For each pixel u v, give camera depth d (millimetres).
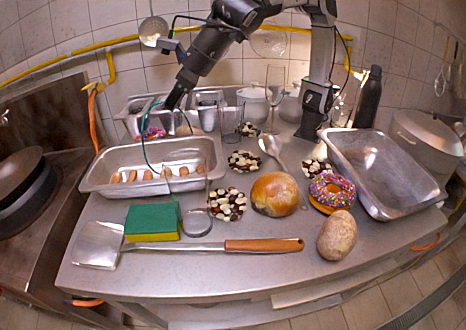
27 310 663
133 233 316
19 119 632
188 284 278
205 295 264
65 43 577
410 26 620
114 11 553
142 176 486
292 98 641
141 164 513
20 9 401
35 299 285
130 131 610
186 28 616
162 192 416
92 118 540
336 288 374
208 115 607
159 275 288
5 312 576
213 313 703
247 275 289
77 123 714
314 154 544
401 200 381
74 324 702
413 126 561
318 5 334
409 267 890
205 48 289
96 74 692
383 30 656
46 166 550
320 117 556
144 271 292
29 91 574
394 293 789
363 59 755
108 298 266
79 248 295
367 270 394
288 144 588
